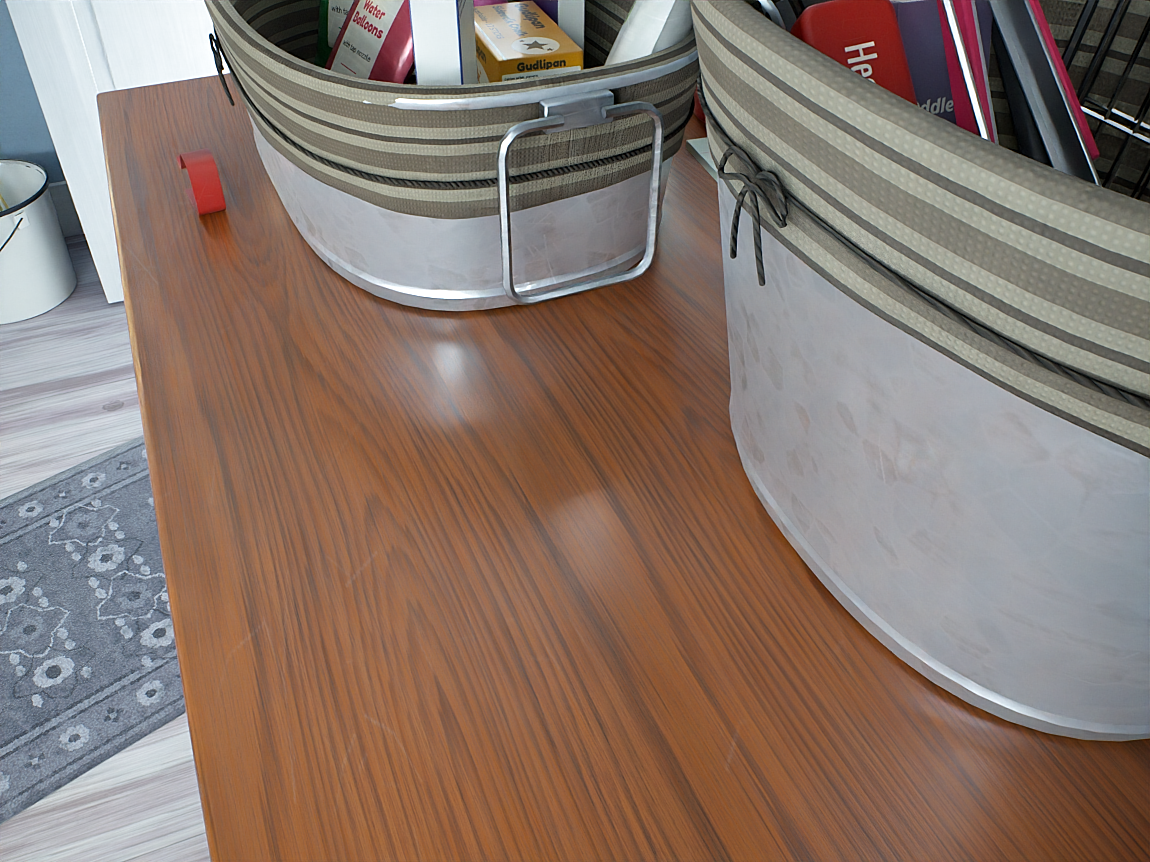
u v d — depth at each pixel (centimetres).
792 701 40.9
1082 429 28.2
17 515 152.5
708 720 40.2
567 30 72.3
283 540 47.7
